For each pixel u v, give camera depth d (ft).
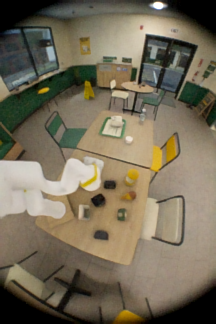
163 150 6.326
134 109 8.454
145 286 2.481
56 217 1.972
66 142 4.607
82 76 12.821
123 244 1.778
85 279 2.679
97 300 2.194
